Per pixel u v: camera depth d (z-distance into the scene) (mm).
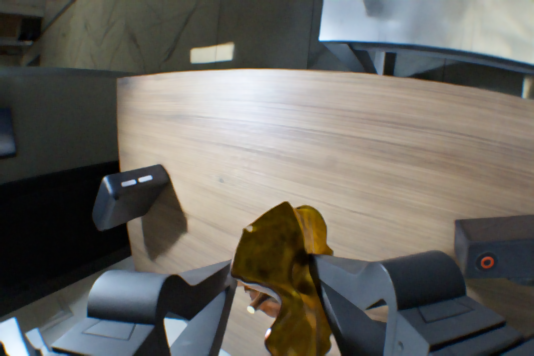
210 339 75
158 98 311
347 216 206
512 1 167
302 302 95
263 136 234
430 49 244
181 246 356
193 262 349
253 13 1138
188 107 282
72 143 1199
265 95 223
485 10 188
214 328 79
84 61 2381
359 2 264
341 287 74
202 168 291
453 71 748
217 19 1265
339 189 205
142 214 372
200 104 270
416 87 154
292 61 1095
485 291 149
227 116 253
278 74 211
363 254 204
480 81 701
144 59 1705
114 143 1442
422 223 171
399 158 172
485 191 141
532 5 155
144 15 1613
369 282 55
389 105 168
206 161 284
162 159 333
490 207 140
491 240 114
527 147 119
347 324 76
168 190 341
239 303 313
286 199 236
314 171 214
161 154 332
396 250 187
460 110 141
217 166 276
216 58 1330
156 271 429
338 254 218
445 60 755
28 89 916
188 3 1353
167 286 51
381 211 188
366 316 79
